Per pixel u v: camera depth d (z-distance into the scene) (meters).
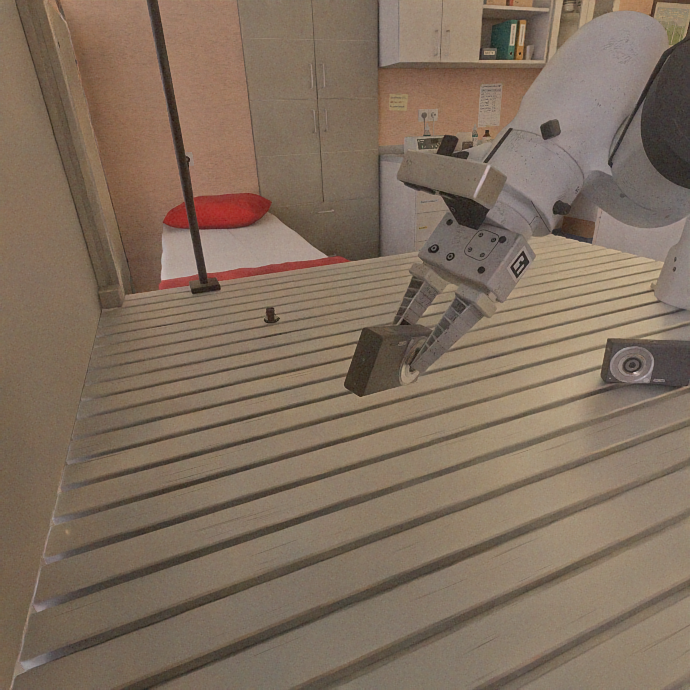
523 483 0.436
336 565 0.355
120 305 0.900
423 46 2.867
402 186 3.118
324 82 2.945
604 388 0.573
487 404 0.546
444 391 0.576
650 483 0.421
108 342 0.750
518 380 0.593
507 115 3.642
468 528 0.382
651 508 0.394
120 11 2.486
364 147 3.253
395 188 3.212
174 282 1.604
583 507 0.410
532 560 0.352
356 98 3.099
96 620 0.322
